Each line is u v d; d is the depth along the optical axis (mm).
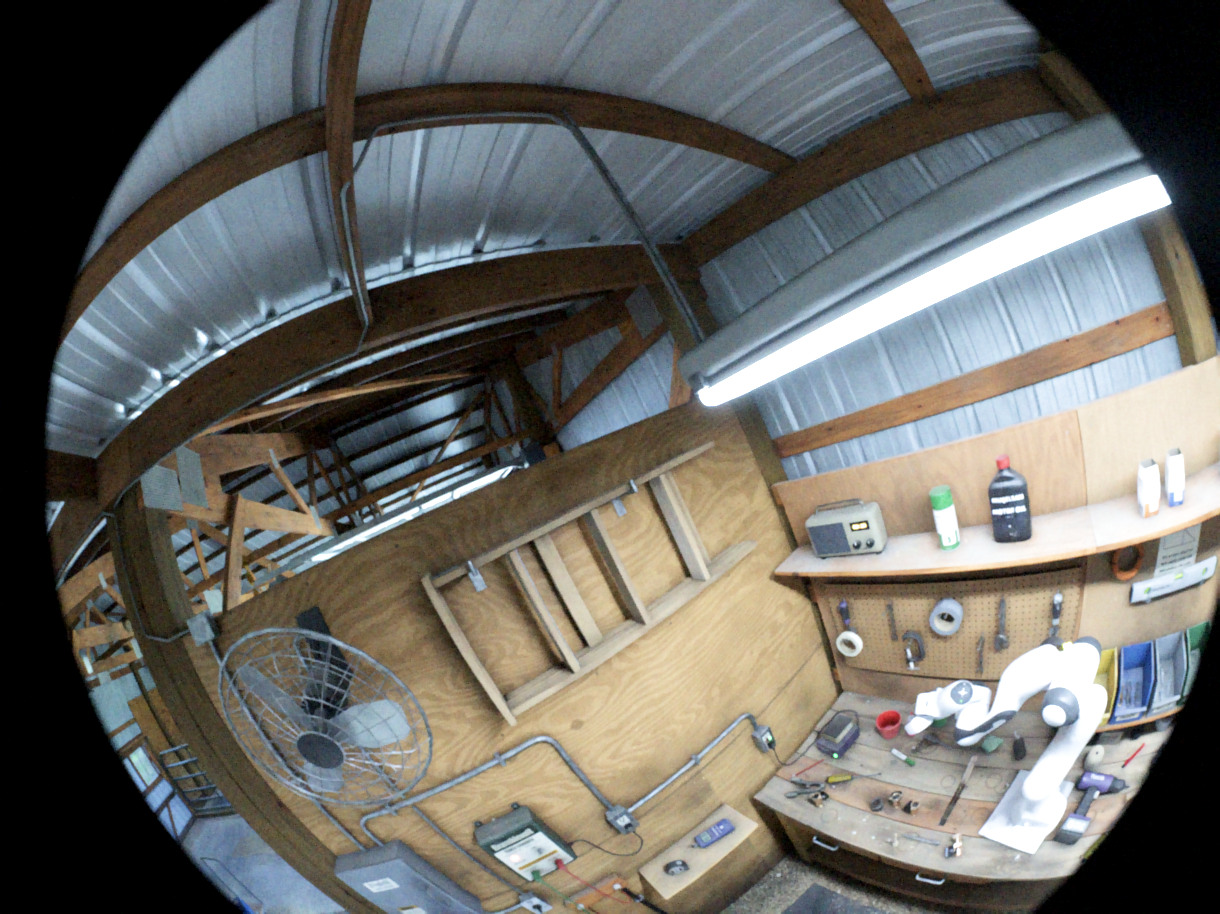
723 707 1132
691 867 768
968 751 663
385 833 509
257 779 341
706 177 990
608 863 785
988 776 502
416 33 177
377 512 5651
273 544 2182
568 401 2860
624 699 975
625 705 972
